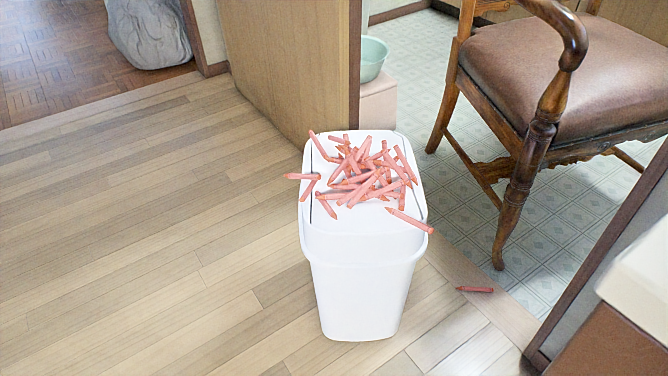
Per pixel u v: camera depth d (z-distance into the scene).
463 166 1.522
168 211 1.388
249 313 1.111
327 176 0.875
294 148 1.617
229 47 1.782
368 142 0.861
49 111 1.841
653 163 0.587
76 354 1.039
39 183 1.500
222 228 1.329
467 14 1.149
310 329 1.075
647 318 0.192
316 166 0.889
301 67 1.290
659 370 0.204
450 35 2.318
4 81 2.043
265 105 1.703
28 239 1.312
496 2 1.168
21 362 1.027
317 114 1.331
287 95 1.471
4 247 1.291
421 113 1.773
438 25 2.417
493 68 1.066
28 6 2.764
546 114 0.860
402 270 0.826
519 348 1.028
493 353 1.020
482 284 1.161
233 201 1.415
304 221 0.767
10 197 1.451
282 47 1.344
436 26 2.407
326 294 0.890
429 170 1.510
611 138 0.993
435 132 1.468
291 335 1.064
